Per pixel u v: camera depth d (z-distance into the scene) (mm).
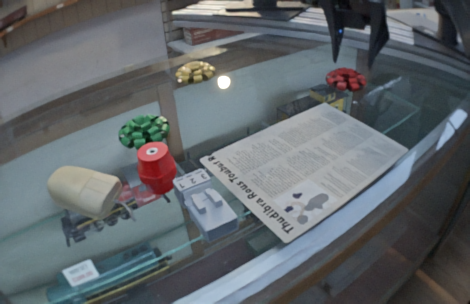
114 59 2076
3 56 1564
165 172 316
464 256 1133
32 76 1775
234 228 287
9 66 1629
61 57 1846
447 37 560
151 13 2062
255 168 356
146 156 311
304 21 695
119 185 330
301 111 758
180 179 314
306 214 297
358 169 342
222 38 2193
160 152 315
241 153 379
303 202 310
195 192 304
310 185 329
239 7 771
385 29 475
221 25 798
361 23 507
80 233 556
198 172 322
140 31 2084
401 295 1084
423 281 1108
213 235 282
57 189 307
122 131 408
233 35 2231
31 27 1601
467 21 159
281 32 730
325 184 328
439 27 573
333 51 517
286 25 714
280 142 392
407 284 1122
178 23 857
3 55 1551
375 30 454
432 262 1178
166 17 2124
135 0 1939
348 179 330
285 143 390
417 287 1093
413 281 1125
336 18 502
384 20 457
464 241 1210
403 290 1102
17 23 1402
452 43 557
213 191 297
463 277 1027
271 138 400
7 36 1508
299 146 383
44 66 1799
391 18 1028
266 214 301
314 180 334
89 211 300
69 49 1854
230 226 289
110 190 312
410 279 1139
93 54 1971
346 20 520
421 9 1301
